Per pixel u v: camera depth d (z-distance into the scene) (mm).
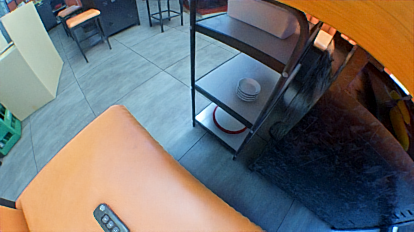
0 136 443
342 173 308
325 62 387
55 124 749
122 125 302
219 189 650
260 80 617
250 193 644
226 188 654
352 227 378
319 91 288
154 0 2438
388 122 228
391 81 347
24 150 590
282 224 554
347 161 278
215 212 224
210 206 229
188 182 253
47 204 167
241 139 727
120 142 275
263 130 845
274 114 918
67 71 1077
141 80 1016
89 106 858
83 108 845
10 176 449
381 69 95
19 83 556
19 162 531
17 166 510
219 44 1360
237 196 634
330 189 377
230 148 693
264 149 635
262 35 360
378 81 349
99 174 227
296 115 411
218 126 721
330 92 230
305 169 416
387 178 193
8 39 1913
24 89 614
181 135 795
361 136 221
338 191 352
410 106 299
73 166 226
